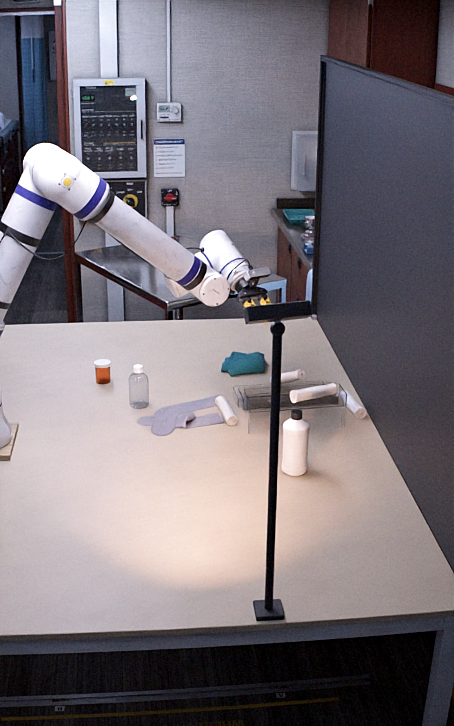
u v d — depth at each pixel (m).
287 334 3.486
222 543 2.166
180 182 5.058
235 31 4.779
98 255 4.349
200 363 3.208
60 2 4.723
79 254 4.364
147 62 4.789
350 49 4.325
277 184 5.126
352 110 2.909
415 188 2.271
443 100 1.978
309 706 2.777
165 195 5.040
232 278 2.847
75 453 2.577
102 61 4.719
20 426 2.730
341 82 3.049
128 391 2.979
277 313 1.653
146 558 2.103
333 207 3.261
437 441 2.162
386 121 2.511
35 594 1.963
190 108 4.909
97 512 2.287
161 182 5.045
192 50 4.792
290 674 2.917
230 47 4.809
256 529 2.225
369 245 2.762
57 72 4.863
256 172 5.086
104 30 4.659
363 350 2.883
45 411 2.830
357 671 2.930
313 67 4.899
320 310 3.567
